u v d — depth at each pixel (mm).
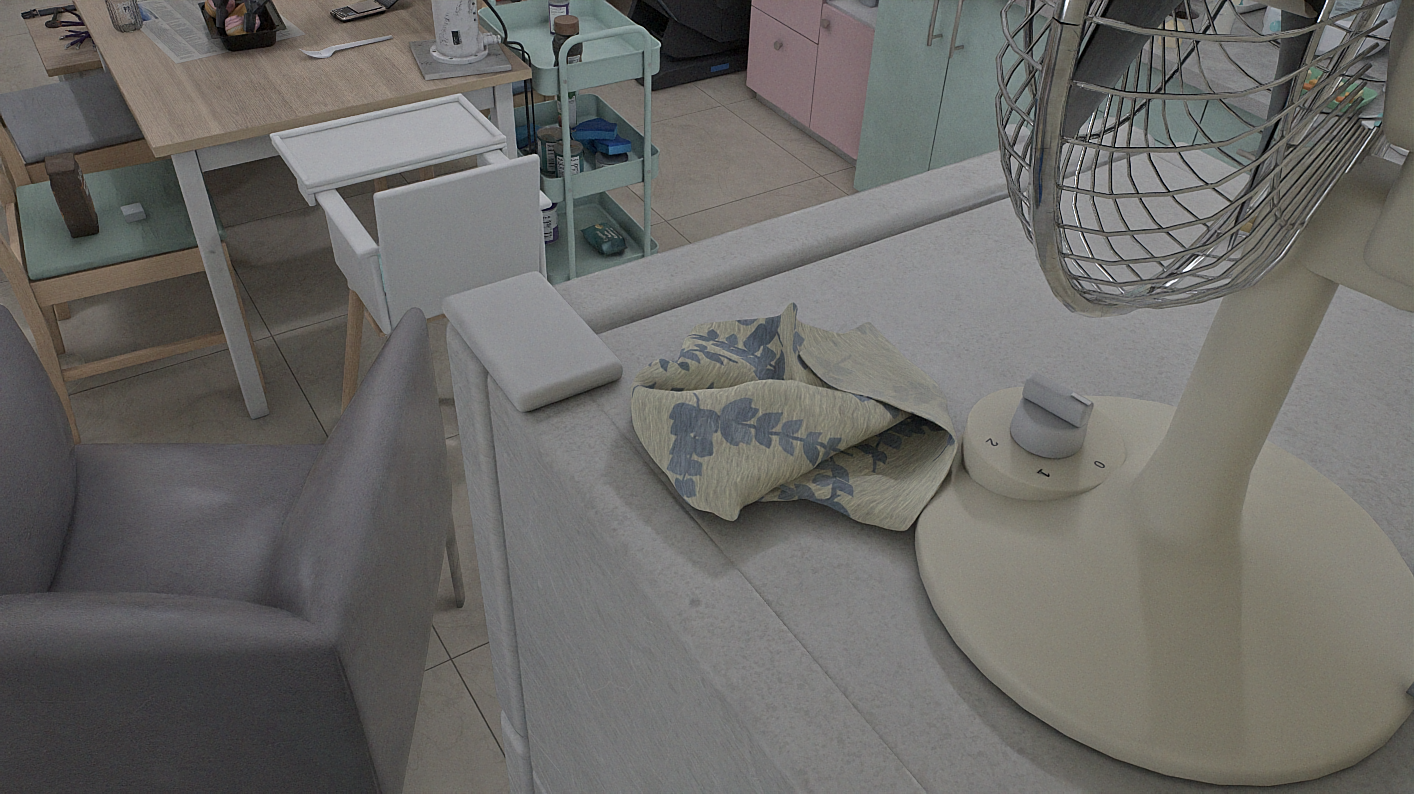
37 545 1593
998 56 312
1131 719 407
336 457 1553
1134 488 460
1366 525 489
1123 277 667
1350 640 432
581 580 547
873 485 513
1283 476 502
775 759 412
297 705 1336
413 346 1731
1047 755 414
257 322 2950
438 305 2063
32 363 1758
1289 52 363
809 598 467
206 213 2305
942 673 440
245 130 2216
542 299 604
